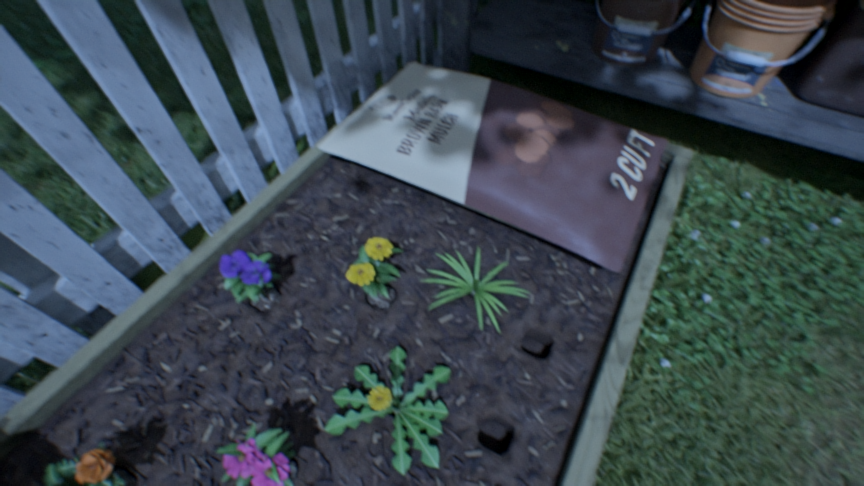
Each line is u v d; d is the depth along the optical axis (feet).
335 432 2.117
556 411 2.241
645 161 3.010
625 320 2.476
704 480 2.556
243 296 2.529
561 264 2.852
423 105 3.195
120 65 2.246
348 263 2.862
